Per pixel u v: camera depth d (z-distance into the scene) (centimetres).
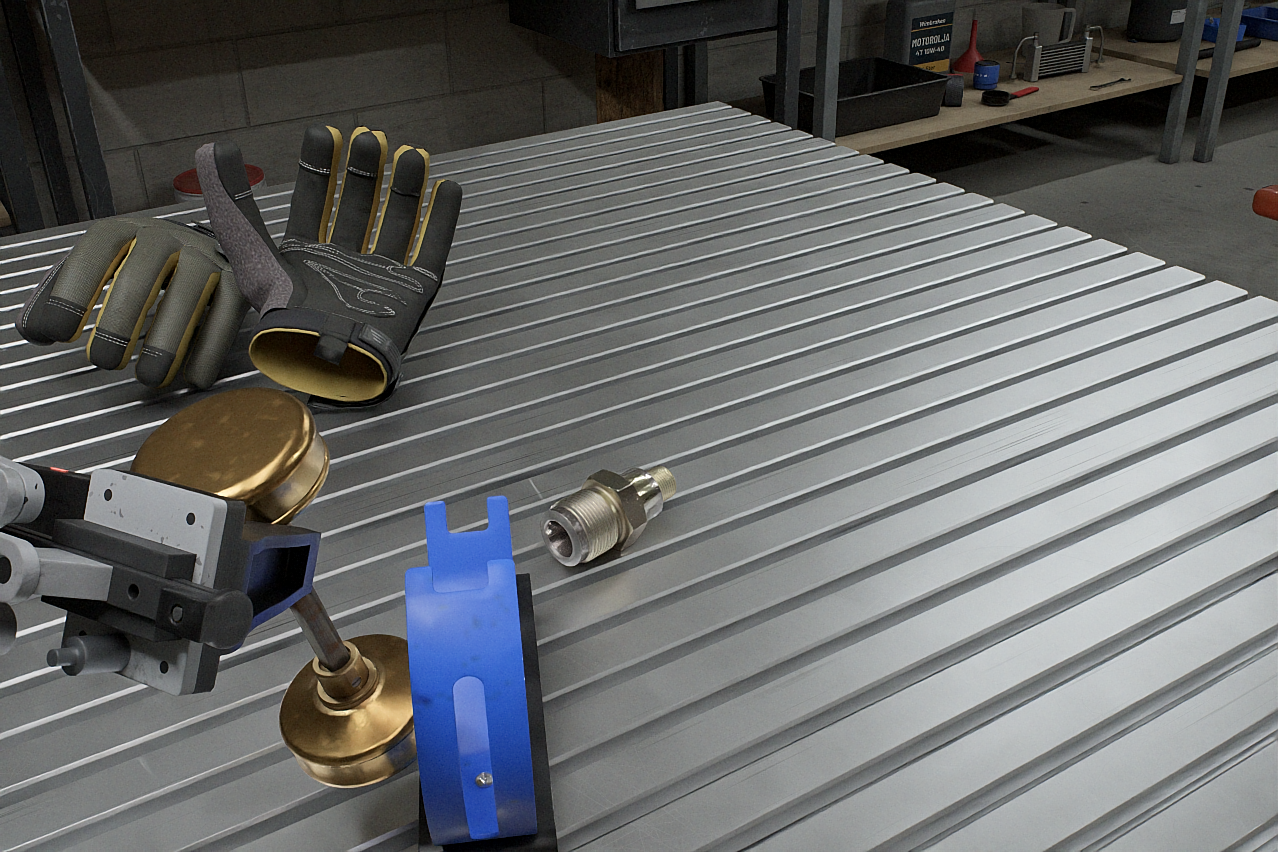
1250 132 401.2
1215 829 46.8
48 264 100.1
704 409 76.4
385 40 292.0
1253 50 387.3
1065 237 100.3
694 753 50.9
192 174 267.9
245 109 281.3
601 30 265.7
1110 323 85.9
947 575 61.1
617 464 71.0
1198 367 79.9
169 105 272.4
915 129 320.7
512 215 108.1
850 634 57.8
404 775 51.4
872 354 82.6
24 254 102.2
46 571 28.3
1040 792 48.6
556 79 319.6
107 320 74.6
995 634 57.8
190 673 29.1
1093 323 86.0
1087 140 397.6
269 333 77.5
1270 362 82.0
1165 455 70.5
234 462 36.6
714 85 346.2
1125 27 419.8
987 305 89.0
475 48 304.6
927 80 333.6
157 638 28.4
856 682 54.4
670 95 332.8
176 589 27.4
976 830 47.0
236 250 75.9
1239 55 382.0
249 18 273.9
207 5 268.3
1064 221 334.3
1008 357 81.7
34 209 213.1
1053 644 56.3
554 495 68.2
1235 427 73.1
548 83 318.9
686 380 79.9
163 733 52.8
